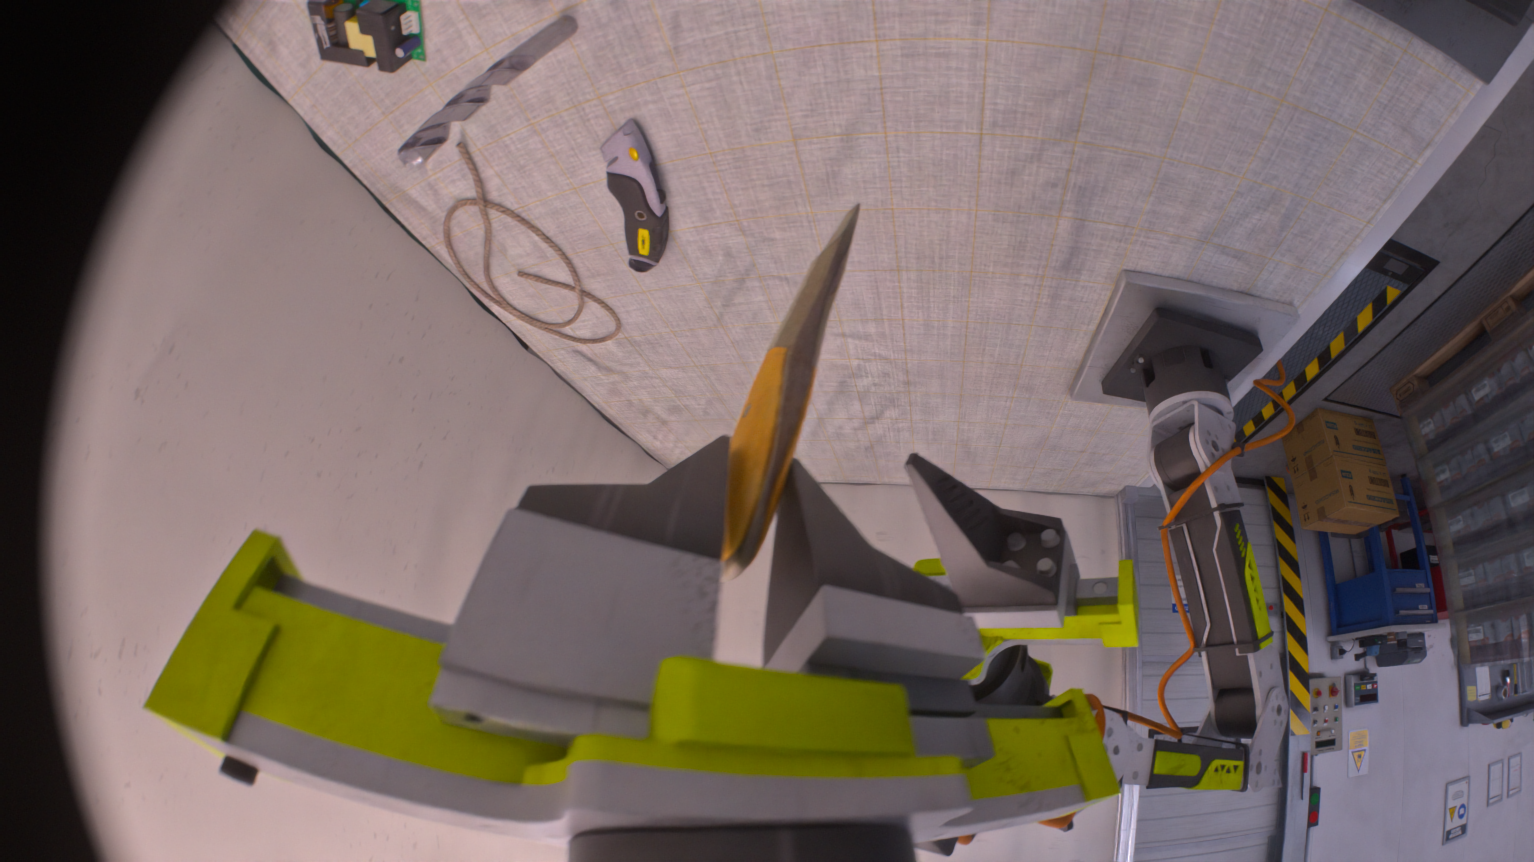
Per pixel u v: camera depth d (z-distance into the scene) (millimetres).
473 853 383
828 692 57
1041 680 267
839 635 79
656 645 59
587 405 640
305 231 165
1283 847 1708
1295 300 353
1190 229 313
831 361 553
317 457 231
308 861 174
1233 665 369
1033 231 348
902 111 251
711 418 697
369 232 231
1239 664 363
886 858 52
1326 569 2263
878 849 52
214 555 137
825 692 57
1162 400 426
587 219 321
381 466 306
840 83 230
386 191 220
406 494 343
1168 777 274
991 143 272
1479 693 1900
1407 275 855
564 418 592
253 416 163
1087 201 310
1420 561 1825
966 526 155
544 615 52
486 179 251
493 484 468
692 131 257
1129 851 674
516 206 288
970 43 199
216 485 137
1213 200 280
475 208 276
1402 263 826
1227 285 361
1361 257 280
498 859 419
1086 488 872
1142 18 163
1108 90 216
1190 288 364
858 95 239
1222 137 226
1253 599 356
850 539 107
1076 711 118
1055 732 109
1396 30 102
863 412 669
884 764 56
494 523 473
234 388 141
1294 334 401
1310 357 1332
